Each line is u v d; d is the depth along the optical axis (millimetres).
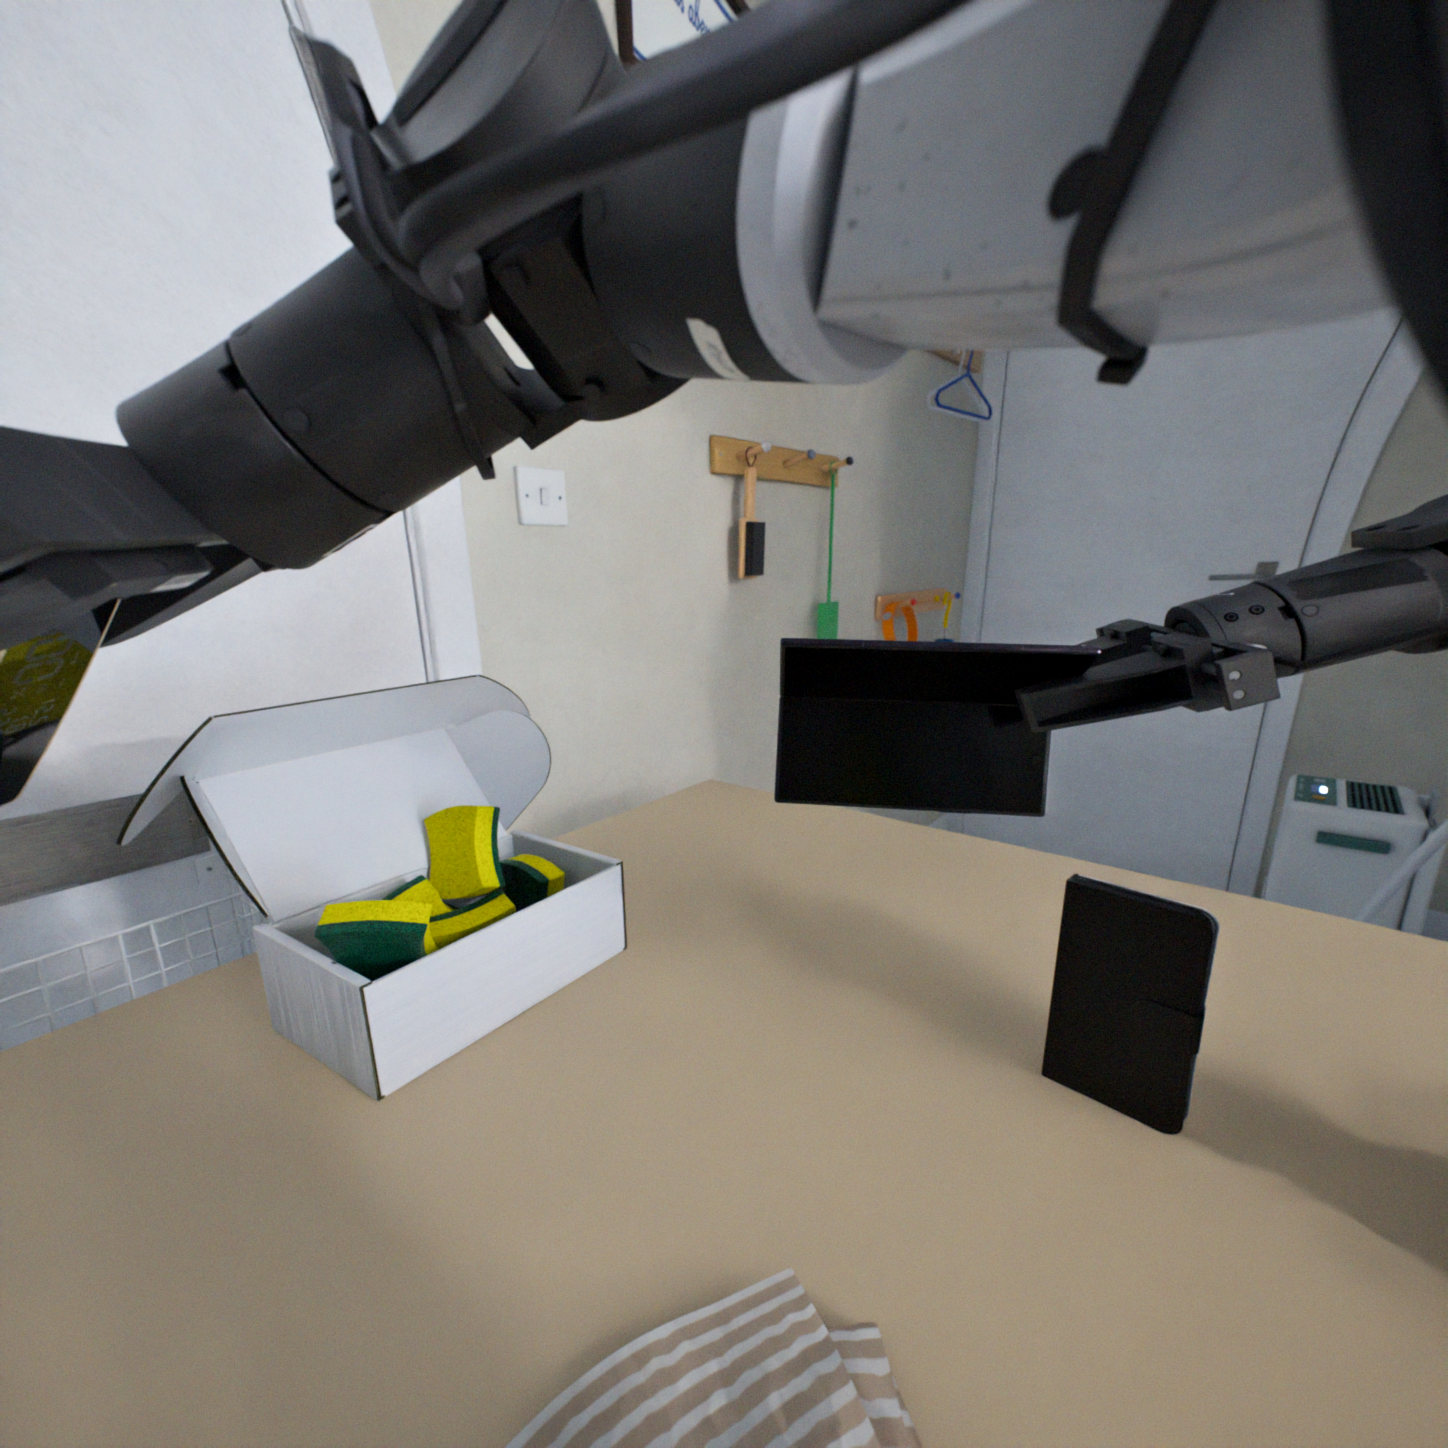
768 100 94
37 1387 406
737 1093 532
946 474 2245
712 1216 436
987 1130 497
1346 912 1723
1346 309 118
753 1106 519
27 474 177
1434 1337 420
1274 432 1994
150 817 562
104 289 729
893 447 1951
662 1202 445
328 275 195
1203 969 456
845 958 702
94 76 739
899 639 2188
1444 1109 548
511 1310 391
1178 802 2319
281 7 828
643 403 216
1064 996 521
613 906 697
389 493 220
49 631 246
